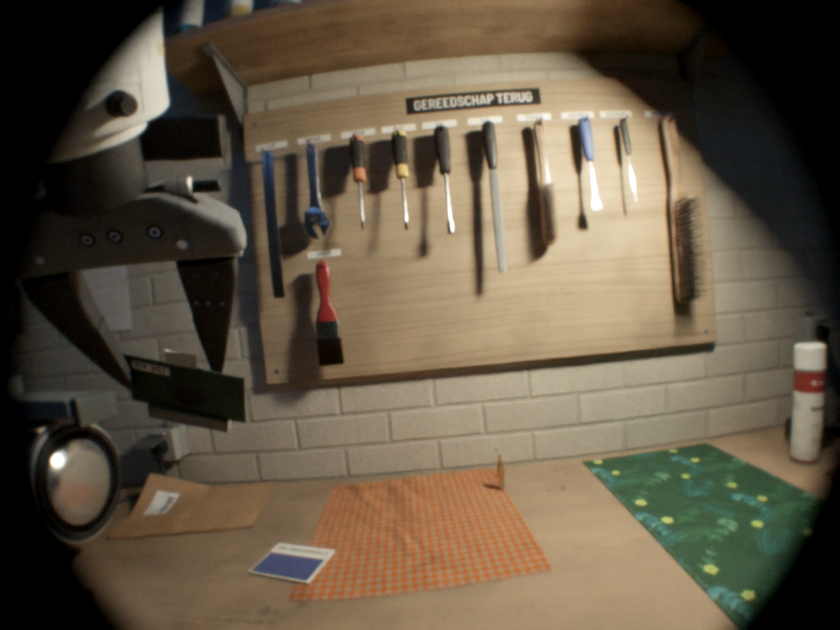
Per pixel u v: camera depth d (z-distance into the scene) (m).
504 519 0.629
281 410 0.858
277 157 0.797
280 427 0.861
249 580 0.510
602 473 0.755
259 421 0.861
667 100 0.772
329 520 0.677
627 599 0.410
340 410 0.855
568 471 0.787
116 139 0.141
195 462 0.871
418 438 0.857
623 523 0.570
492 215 0.799
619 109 0.776
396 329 0.820
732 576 0.403
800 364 0.627
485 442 0.855
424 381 0.847
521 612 0.417
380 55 0.760
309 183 0.768
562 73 0.792
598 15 0.659
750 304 0.822
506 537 0.576
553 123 0.782
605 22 0.679
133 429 0.869
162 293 0.843
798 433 0.634
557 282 0.807
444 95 0.781
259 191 0.803
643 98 0.773
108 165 0.147
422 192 0.798
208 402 0.285
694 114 0.773
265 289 0.818
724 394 0.838
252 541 0.617
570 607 0.414
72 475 0.442
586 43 0.752
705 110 0.790
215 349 0.260
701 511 0.561
